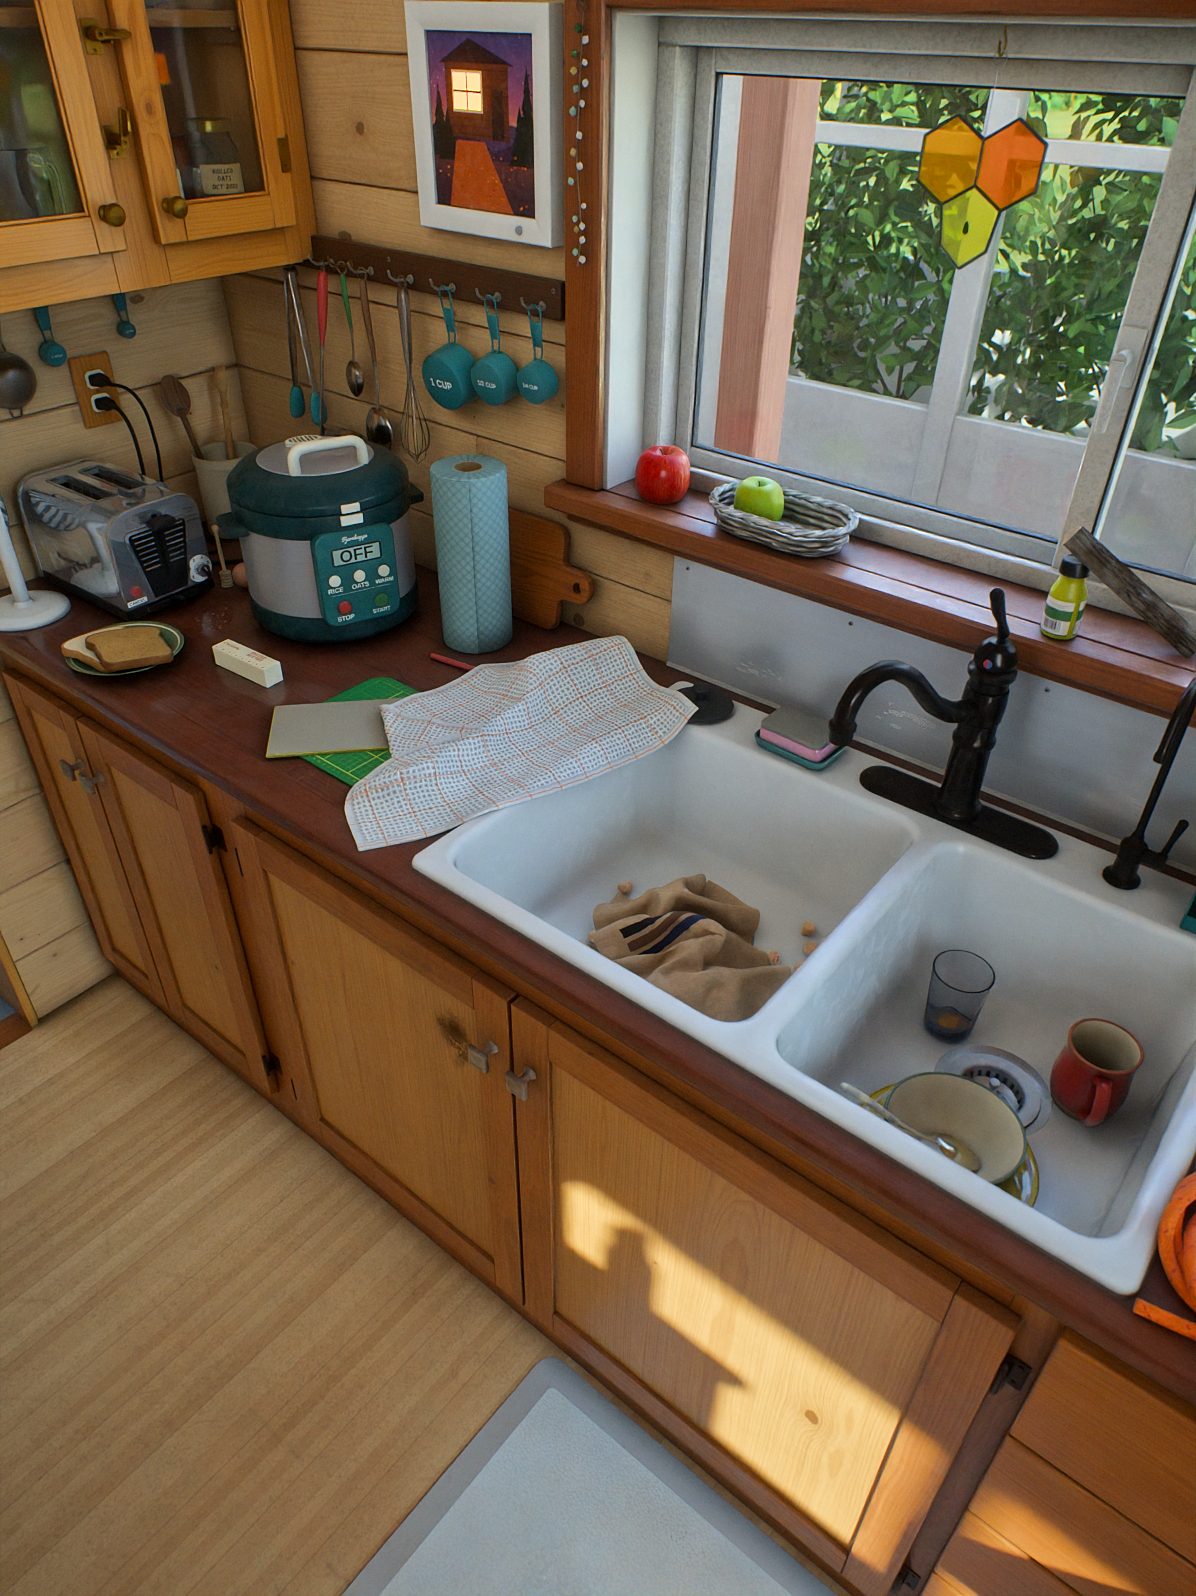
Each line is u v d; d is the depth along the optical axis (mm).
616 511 1530
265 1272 1814
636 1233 1334
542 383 1511
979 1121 1167
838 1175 959
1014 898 1284
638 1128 1215
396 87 1494
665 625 1636
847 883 1435
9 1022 2241
